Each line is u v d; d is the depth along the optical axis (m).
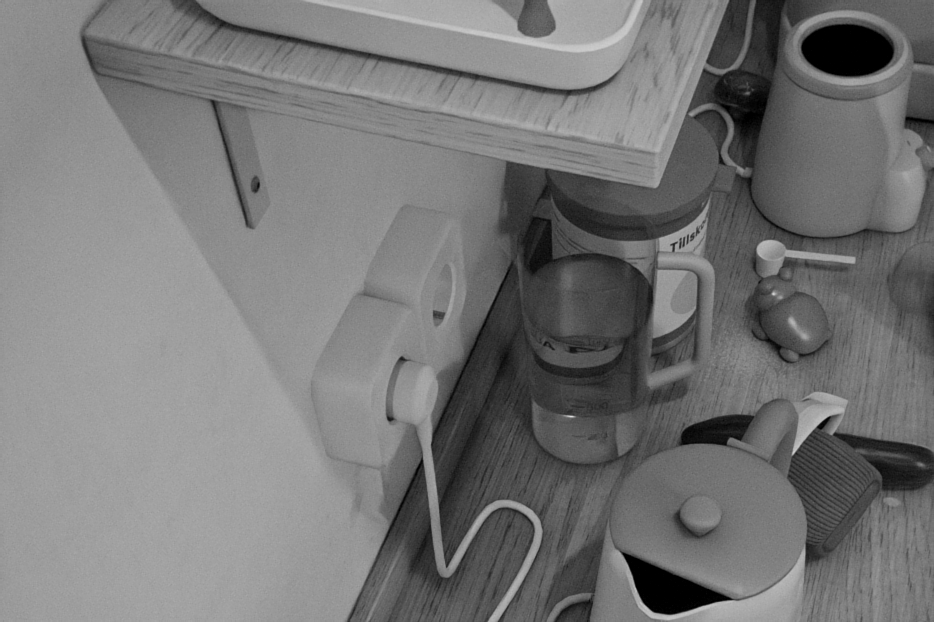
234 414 0.708
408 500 1.016
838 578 1.022
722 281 1.210
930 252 1.229
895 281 1.208
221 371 0.684
